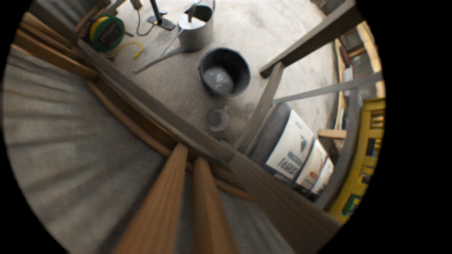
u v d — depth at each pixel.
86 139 0.186
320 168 0.394
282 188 0.128
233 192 0.383
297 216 0.063
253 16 0.711
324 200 0.076
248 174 0.243
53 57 0.189
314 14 0.789
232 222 0.211
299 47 0.300
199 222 0.130
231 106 0.645
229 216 0.239
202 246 0.076
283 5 0.752
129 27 0.693
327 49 0.720
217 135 0.631
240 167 0.296
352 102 0.103
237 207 0.314
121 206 0.116
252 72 0.664
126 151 0.279
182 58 0.668
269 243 0.119
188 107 0.643
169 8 0.709
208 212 0.139
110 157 0.211
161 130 0.469
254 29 0.696
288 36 0.702
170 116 0.390
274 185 0.149
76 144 0.149
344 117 0.446
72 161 0.119
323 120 0.639
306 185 0.401
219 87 0.597
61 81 0.239
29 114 0.064
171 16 0.700
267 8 0.730
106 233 0.054
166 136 0.467
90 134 0.227
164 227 0.077
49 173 0.057
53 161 0.077
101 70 0.592
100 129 0.284
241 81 0.527
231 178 0.451
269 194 0.144
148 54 0.670
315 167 0.406
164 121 0.600
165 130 0.497
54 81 0.200
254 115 0.450
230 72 0.605
